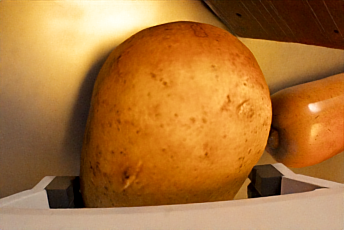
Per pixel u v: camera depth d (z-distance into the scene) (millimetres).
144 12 131
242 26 135
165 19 136
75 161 138
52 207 98
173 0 135
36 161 130
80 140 137
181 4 137
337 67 194
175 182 82
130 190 86
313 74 186
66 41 121
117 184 87
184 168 80
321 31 93
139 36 92
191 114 76
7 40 111
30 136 126
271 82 173
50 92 125
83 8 120
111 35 129
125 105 81
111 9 125
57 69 123
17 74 117
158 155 79
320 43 101
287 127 142
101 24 125
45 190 96
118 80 85
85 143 99
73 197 104
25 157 128
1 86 115
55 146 132
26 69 118
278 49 168
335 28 86
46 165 133
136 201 86
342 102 144
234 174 89
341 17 79
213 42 84
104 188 91
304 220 54
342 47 92
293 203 62
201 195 86
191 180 82
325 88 149
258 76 89
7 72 115
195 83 77
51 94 125
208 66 79
